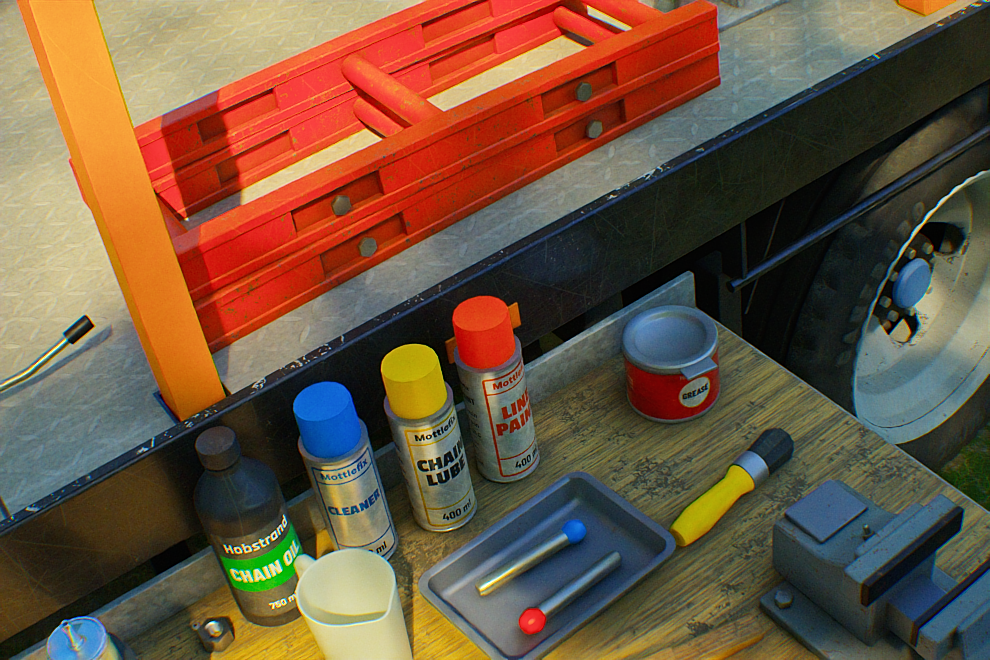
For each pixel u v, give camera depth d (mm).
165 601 1274
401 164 1341
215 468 1148
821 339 1858
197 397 1235
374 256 1376
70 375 1320
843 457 1321
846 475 1302
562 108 1430
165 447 1202
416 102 1424
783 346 1892
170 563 1359
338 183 1307
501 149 1401
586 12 1727
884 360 2280
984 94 1858
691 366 1346
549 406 1447
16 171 1675
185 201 1503
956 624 994
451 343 1347
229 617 1279
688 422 1396
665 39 1456
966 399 2250
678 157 1436
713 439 1371
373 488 1252
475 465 1394
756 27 1669
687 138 1486
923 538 1066
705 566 1243
